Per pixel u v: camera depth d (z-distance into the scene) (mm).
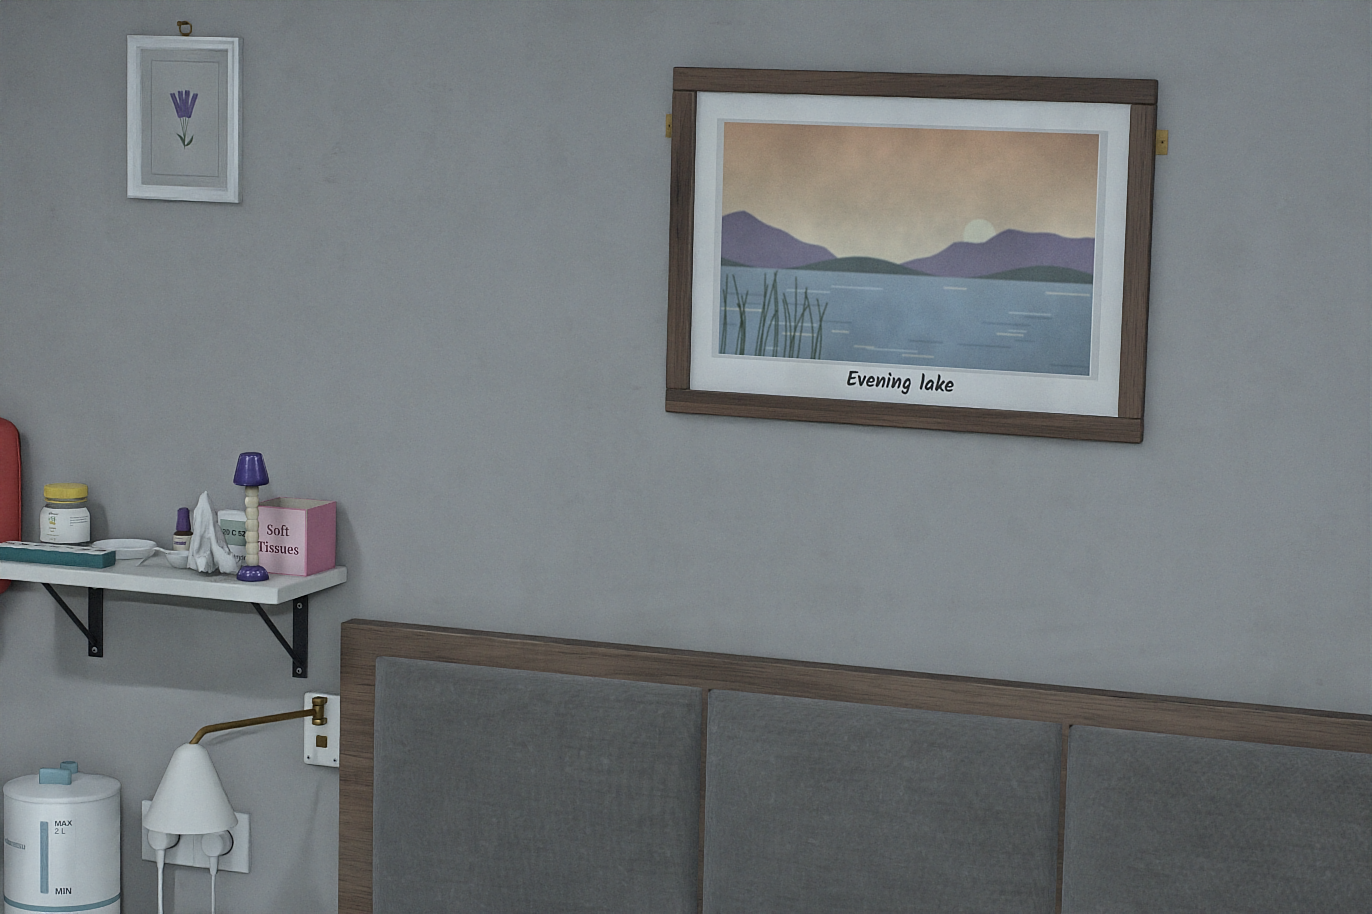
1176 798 3825
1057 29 3847
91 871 4273
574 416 4130
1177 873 3832
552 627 4176
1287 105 3759
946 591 3977
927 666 3997
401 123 4171
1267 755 3792
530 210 4120
